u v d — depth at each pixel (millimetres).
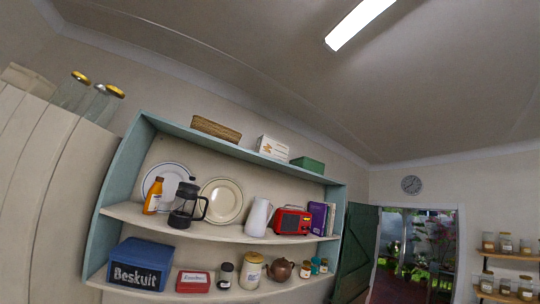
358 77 543
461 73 295
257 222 587
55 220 121
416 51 330
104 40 408
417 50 325
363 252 1042
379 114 729
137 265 287
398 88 513
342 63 503
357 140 1102
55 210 125
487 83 250
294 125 1070
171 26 419
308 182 1032
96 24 315
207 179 668
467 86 320
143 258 318
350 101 707
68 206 164
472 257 438
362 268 967
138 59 547
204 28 440
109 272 225
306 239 667
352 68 510
